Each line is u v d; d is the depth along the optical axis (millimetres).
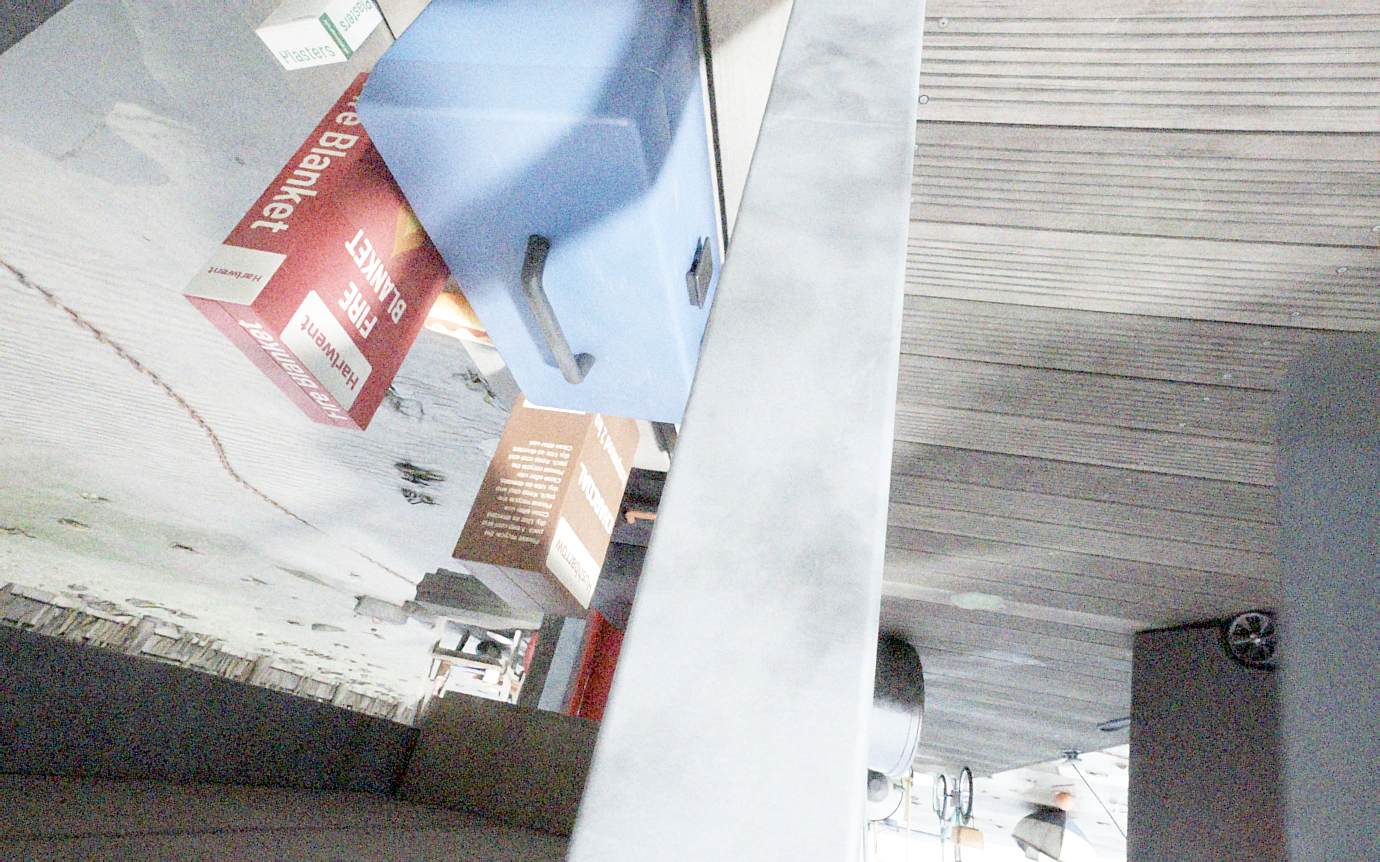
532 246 482
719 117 541
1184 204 810
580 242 483
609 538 955
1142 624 2040
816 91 220
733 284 178
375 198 541
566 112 395
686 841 112
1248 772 1656
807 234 185
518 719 849
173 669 530
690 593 134
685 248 520
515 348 623
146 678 511
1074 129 761
